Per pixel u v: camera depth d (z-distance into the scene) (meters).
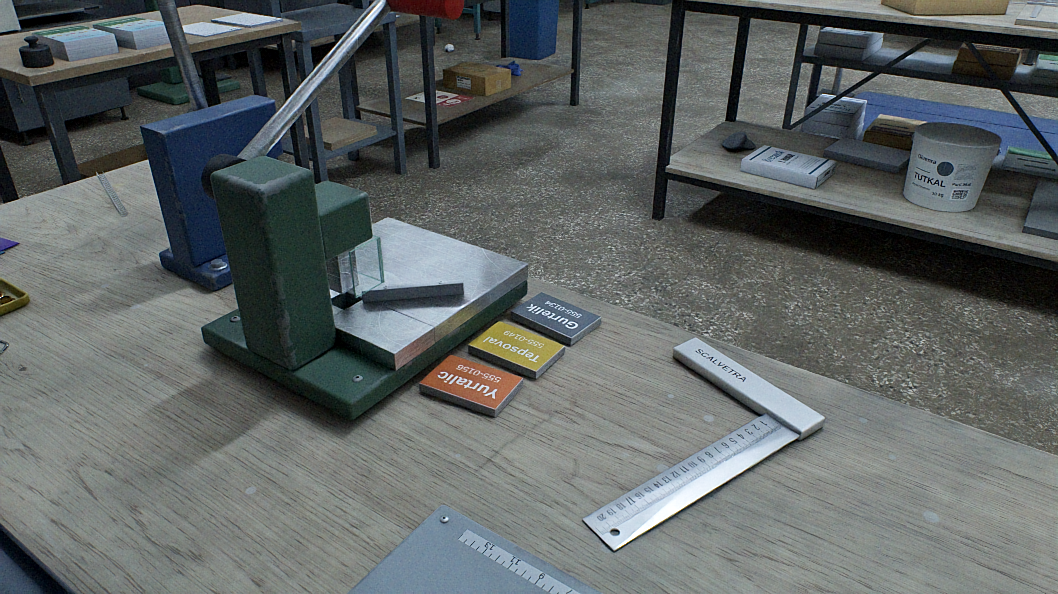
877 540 0.577
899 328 2.457
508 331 0.809
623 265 2.830
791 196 2.800
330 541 0.575
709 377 0.747
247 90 4.906
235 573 0.550
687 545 0.572
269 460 0.652
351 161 3.780
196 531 0.584
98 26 2.417
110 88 4.204
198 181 0.876
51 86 2.170
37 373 0.760
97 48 2.276
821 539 0.578
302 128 2.952
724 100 4.724
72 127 4.240
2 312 0.853
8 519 0.594
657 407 0.715
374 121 4.344
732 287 2.687
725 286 2.694
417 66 5.465
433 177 3.595
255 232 0.645
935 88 4.974
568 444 0.670
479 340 0.794
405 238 0.914
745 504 0.609
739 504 0.609
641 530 0.581
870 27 2.422
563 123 4.317
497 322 0.825
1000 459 0.654
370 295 0.780
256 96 0.944
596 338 0.817
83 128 4.225
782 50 5.928
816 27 6.716
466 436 0.679
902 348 2.358
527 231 3.083
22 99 3.820
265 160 0.676
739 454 0.651
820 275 2.765
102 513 0.599
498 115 4.447
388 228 0.939
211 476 0.635
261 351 0.725
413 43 6.126
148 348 0.799
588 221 3.168
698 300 2.609
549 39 5.675
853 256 2.896
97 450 0.662
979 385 2.194
